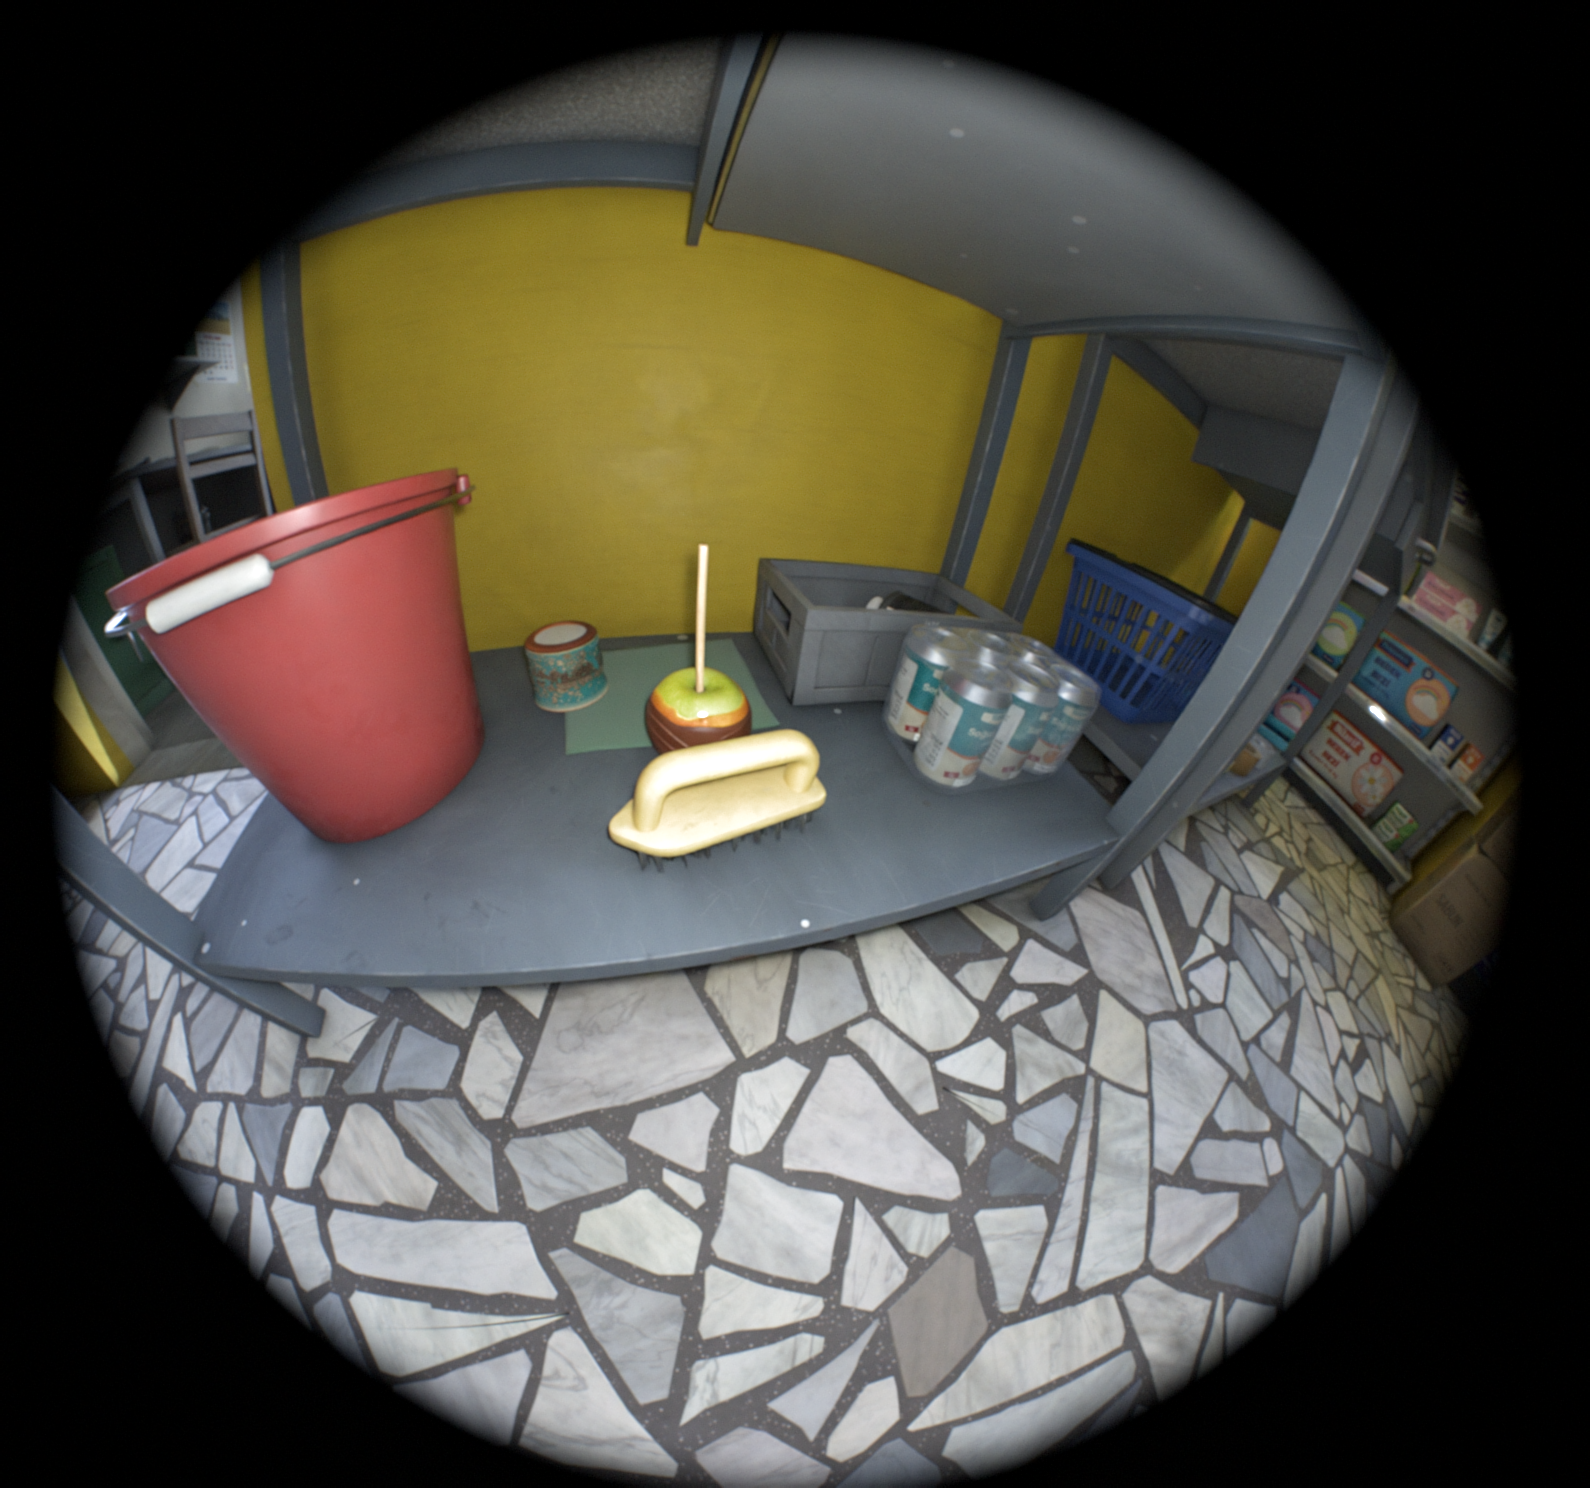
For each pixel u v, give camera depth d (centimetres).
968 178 10.8
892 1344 14.7
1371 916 48.4
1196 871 57.7
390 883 23.0
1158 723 61.1
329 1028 24.7
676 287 29.8
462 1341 9.4
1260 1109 25.1
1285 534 16.7
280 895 19.0
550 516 45.0
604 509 46.8
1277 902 52.5
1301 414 25.1
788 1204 24.2
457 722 29.5
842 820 34.5
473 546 43.6
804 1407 10.4
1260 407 31.5
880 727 45.6
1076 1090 31.8
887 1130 29.6
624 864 28.5
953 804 37.6
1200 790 38.9
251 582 9.7
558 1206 21.0
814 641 40.3
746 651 55.6
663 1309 16.1
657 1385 10.9
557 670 37.9
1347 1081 22.8
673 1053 33.3
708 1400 10.5
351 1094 21.3
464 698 30.2
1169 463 57.0
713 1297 17.5
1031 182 9.3
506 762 34.3
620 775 35.1
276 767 16.9
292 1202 11.2
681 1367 12.5
